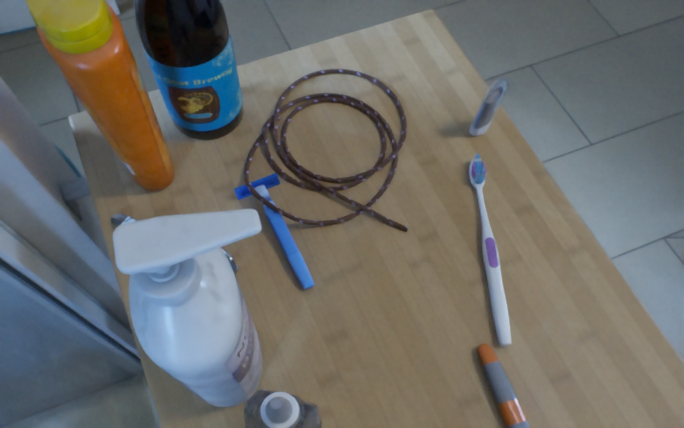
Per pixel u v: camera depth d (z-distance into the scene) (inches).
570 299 19.57
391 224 20.62
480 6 68.61
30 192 19.71
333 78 23.71
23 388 35.91
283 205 21.04
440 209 21.05
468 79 23.77
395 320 19.17
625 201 57.01
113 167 21.68
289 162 21.66
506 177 21.69
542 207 21.14
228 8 67.97
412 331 19.01
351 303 19.41
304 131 22.51
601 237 55.22
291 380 18.25
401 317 19.21
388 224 20.75
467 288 19.70
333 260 20.10
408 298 19.51
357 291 19.60
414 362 18.55
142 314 11.99
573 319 19.26
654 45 66.21
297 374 18.34
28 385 35.78
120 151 18.41
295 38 66.02
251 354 15.08
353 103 22.93
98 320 28.18
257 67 23.92
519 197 21.31
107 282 28.10
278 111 22.51
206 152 22.03
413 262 20.10
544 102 62.36
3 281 23.60
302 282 19.34
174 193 21.21
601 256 20.29
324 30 66.62
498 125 22.76
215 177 21.54
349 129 22.58
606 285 19.81
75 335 31.61
